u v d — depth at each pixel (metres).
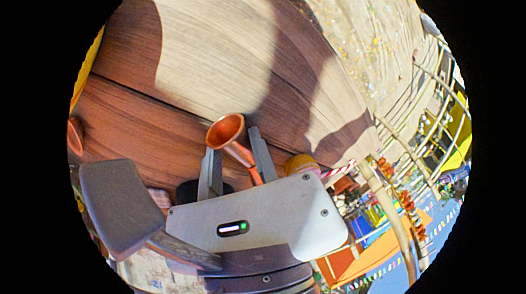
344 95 0.180
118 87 0.079
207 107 0.140
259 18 0.091
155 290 0.662
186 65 0.102
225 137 0.163
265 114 0.168
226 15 0.082
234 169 0.225
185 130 0.149
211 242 0.057
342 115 0.208
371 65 1.051
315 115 0.192
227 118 0.153
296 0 0.571
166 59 0.090
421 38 0.716
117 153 0.125
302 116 0.187
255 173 0.187
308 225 0.058
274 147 0.219
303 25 0.103
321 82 0.156
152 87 0.101
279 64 0.129
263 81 0.138
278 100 0.159
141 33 0.058
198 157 0.185
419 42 0.788
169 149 0.159
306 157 0.242
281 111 0.172
